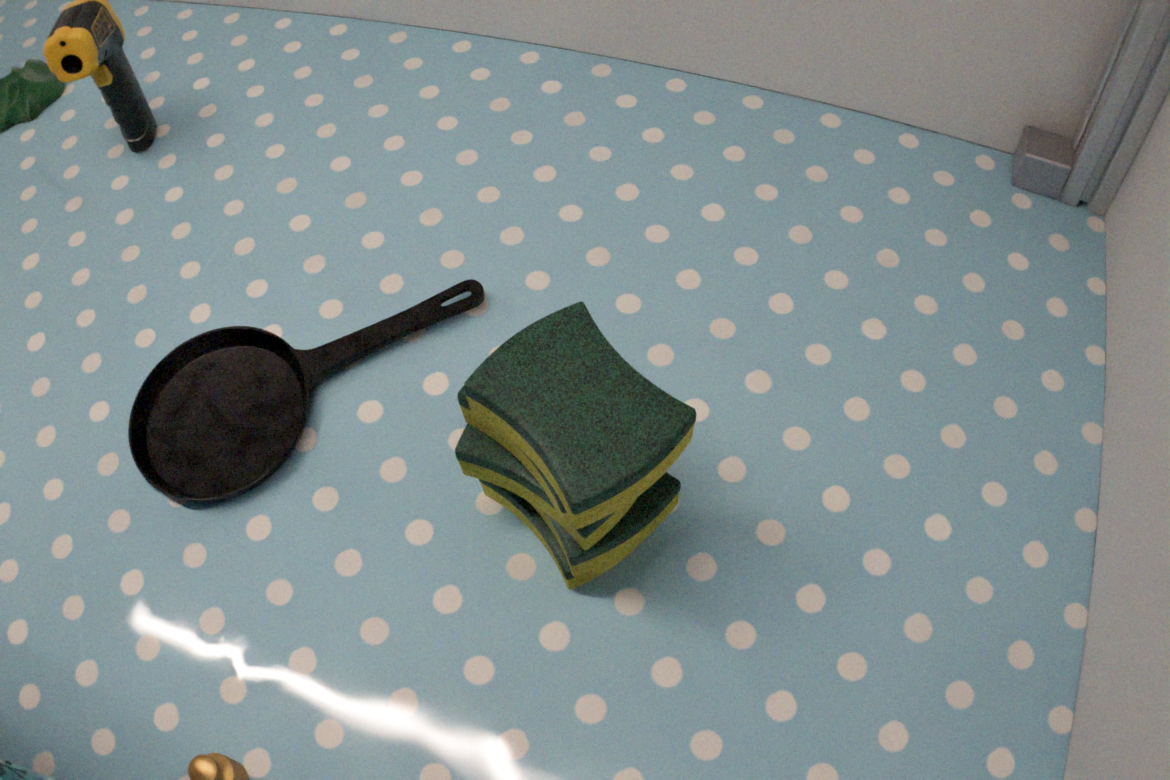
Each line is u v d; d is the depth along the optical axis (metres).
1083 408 0.546
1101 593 0.464
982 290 0.598
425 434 0.555
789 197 0.646
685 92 0.709
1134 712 0.372
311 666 0.480
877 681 0.465
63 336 0.608
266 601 0.501
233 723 0.463
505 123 0.697
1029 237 0.622
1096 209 0.629
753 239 0.626
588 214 0.643
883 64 0.646
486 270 0.620
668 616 0.491
